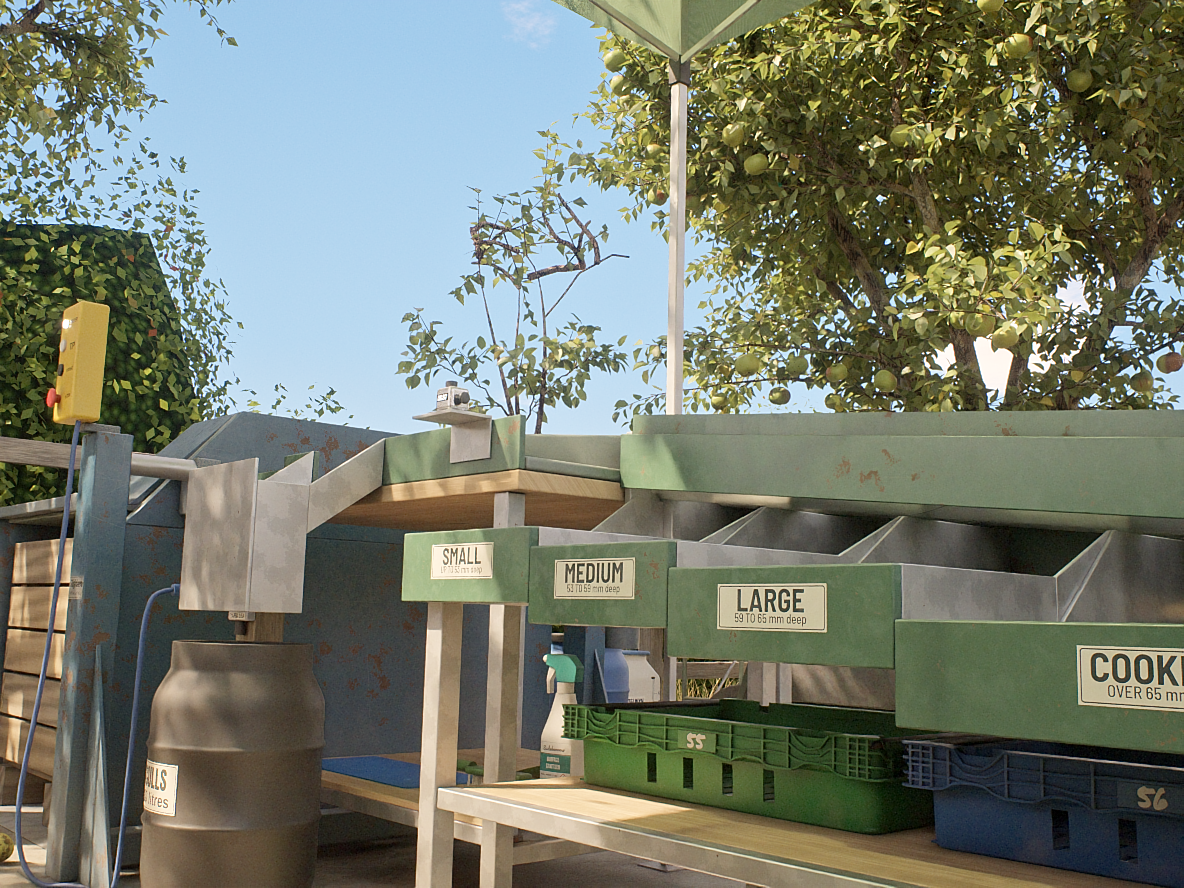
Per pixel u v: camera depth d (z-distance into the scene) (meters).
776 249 5.200
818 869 1.230
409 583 1.788
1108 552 1.458
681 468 2.045
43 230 5.018
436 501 2.258
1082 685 0.998
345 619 3.035
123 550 2.564
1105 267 5.414
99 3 5.117
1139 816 1.196
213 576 2.223
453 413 2.035
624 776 1.761
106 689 2.511
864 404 4.912
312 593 2.980
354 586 3.062
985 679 1.066
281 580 2.161
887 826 1.452
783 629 1.245
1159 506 1.427
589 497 2.109
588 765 1.822
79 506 2.584
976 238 5.697
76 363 2.526
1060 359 4.583
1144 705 0.957
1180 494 1.410
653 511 2.174
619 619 1.435
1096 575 1.431
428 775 1.753
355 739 3.021
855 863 1.266
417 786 2.314
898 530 1.699
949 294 3.780
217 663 2.122
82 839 2.433
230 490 2.212
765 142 4.496
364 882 2.559
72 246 4.610
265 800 2.087
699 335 4.748
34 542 3.356
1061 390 4.606
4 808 3.265
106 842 2.336
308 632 2.962
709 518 2.238
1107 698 0.981
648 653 5.346
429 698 1.775
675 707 2.022
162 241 5.429
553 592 1.534
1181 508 1.407
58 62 5.712
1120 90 3.779
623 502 2.177
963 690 1.081
